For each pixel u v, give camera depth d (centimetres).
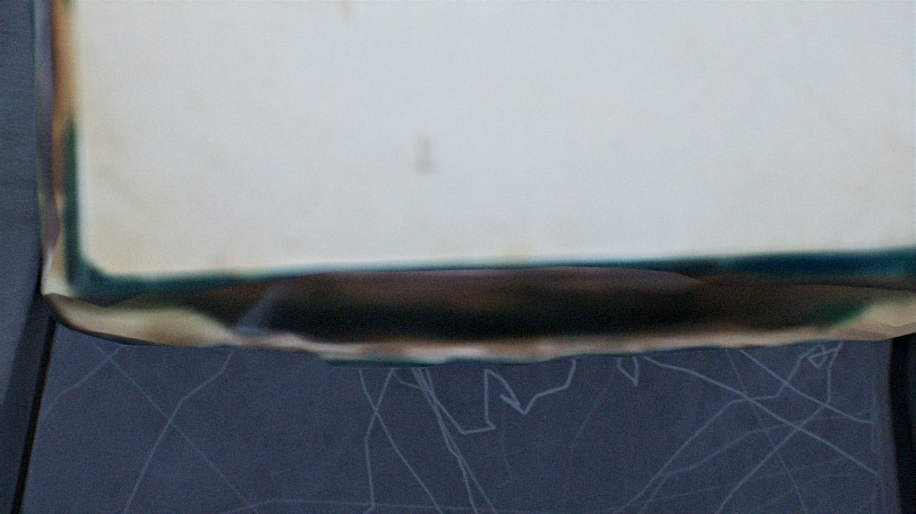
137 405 34.8
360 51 8.0
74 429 34.8
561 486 34.6
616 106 8.0
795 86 8.0
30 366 8.8
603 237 8.1
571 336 8.2
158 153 8.0
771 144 8.0
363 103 8.0
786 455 34.5
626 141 8.0
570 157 8.0
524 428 34.7
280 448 34.7
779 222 8.1
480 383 34.8
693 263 8.1
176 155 8.0
